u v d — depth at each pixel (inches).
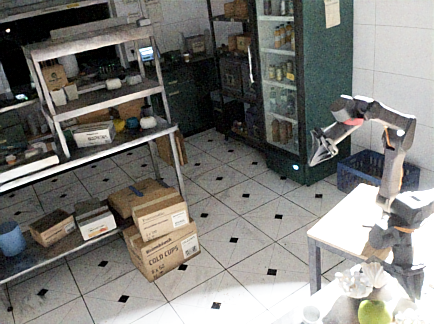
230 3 150.73
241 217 127.12
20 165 96.31
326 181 139.87
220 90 173.78
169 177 159.55
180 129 189.86
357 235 61.48
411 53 110.53
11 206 156.34
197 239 111.55
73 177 172.40
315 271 66.15
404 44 111.39
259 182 145.69
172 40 198.46
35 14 160.81
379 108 50.47
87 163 181.96
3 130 156.60
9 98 165.18
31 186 170.19
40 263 104.48
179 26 198.13
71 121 172.36
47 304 104.13
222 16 156.29
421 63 108.99
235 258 109.89
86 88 168.74
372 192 71.48
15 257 108.40
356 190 72.77
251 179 148.55
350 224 64.14
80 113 97.77
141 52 178.61
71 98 105.34
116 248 121.91
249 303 94.90
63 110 97.59
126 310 98.48
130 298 101.99
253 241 115.42
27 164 96.35
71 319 98.25
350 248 59.06
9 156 105.82
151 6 187.43
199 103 191.99
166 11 192.16
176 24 196.96
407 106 117.69
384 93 123.02
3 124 155.91
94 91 110.84
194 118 192.15
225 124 181.20
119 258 117.31
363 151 134.26
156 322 93.73
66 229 113.96
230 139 185.98
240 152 171.44
